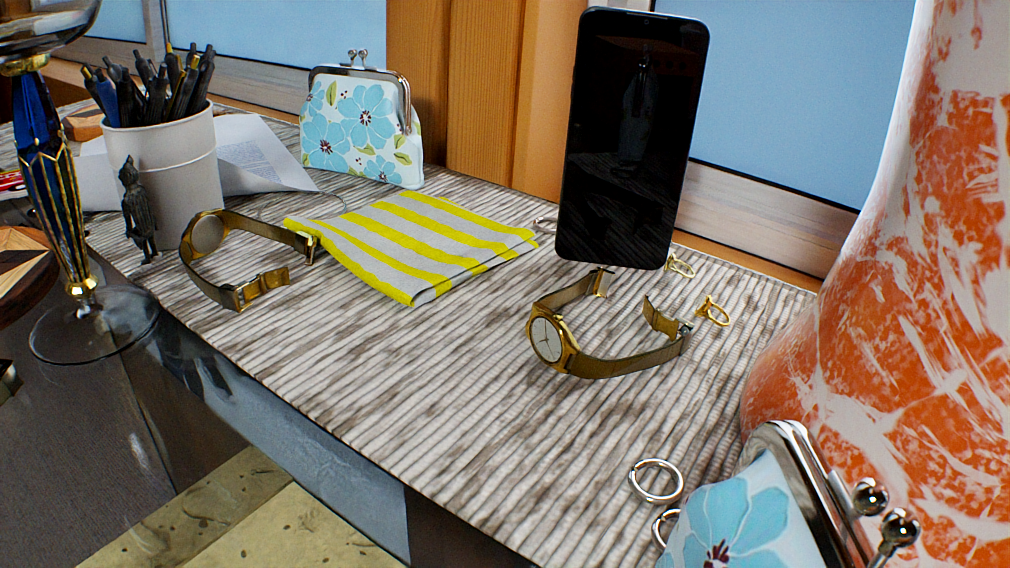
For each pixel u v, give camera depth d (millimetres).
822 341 226
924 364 168
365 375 287
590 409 277
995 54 132
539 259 398
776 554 124
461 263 369
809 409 220
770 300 371
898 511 95
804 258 503
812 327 242
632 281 381
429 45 510
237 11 890
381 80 451
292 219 387
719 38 509
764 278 396
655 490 236
